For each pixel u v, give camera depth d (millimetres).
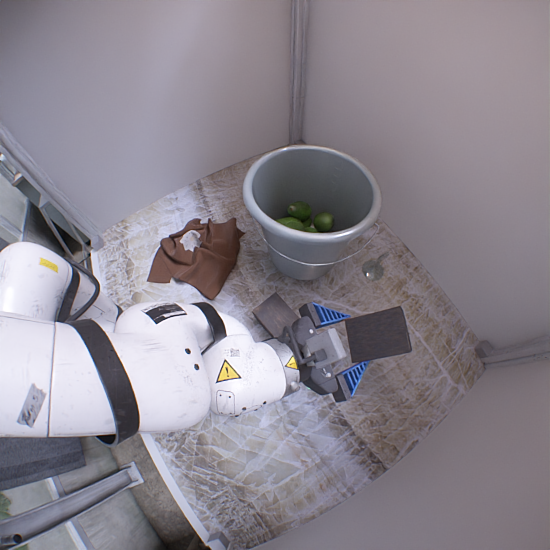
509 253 367
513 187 299
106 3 222
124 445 1013
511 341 429
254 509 392
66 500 490
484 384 449
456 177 410
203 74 503
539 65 138
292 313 536
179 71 462
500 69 197
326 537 296
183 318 202
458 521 173
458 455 307
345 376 318
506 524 115
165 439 465
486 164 330
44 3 142
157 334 168
